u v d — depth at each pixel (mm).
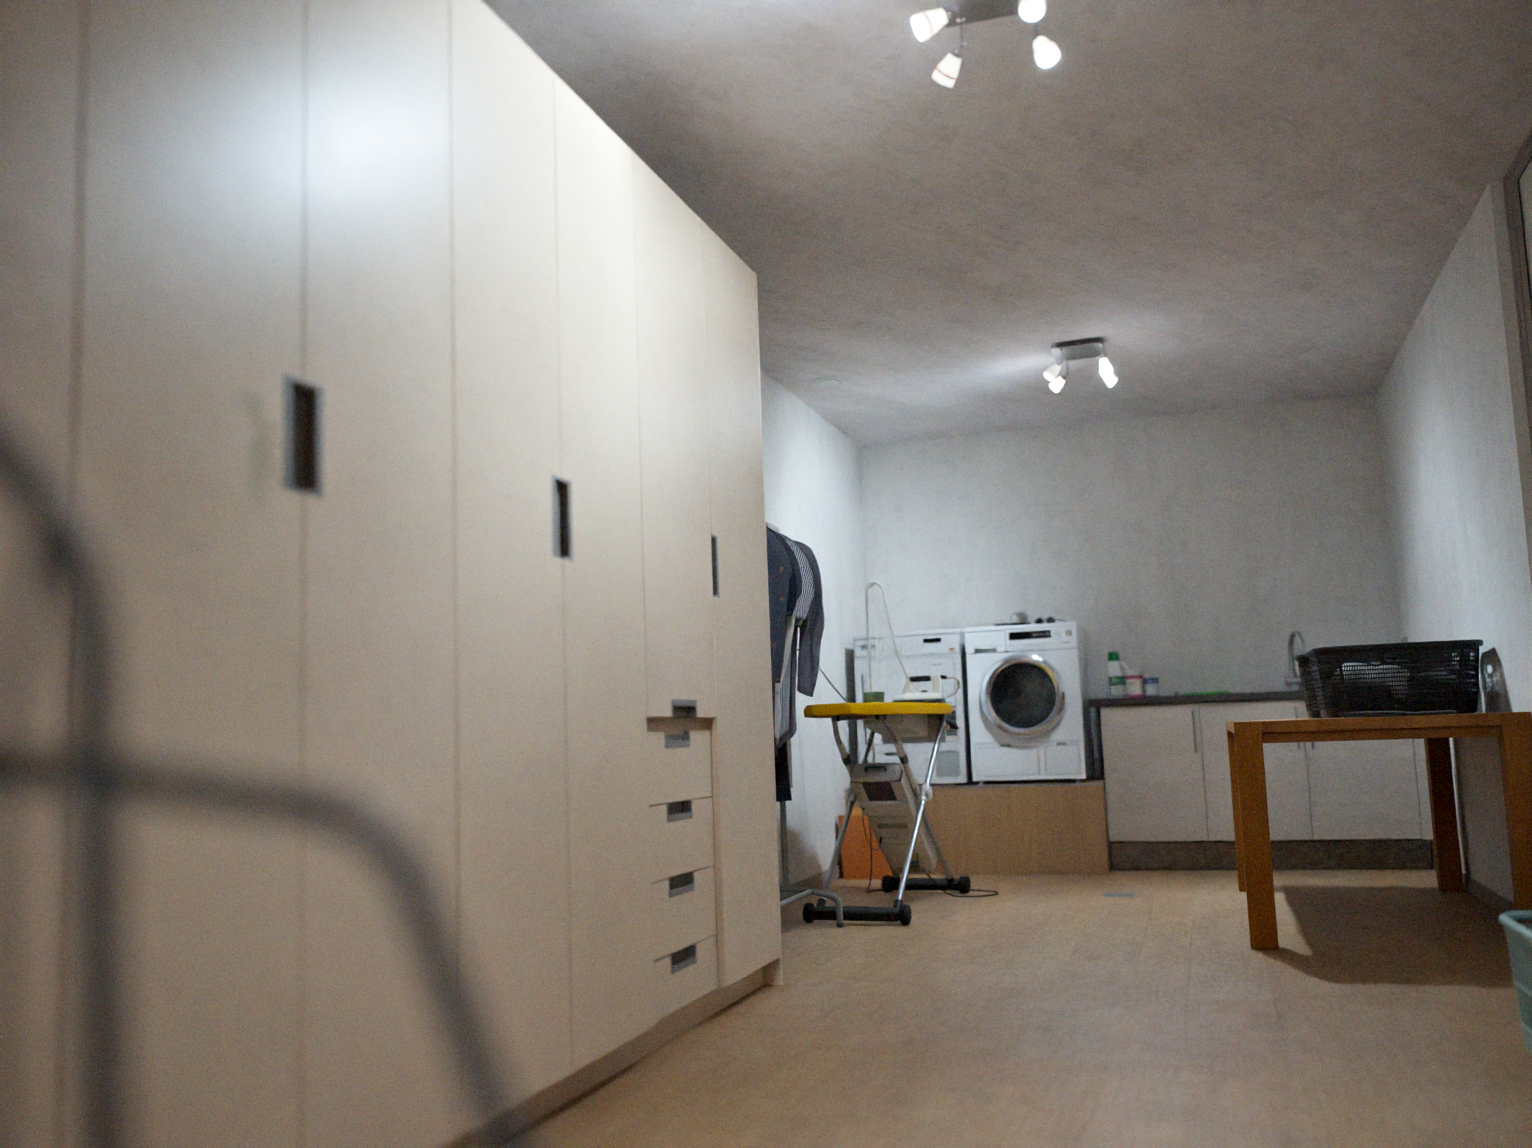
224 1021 1849
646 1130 2685
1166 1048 3205
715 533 3903
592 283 3199
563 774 2875
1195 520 7682
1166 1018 3528
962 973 4279
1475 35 3524
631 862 3178
